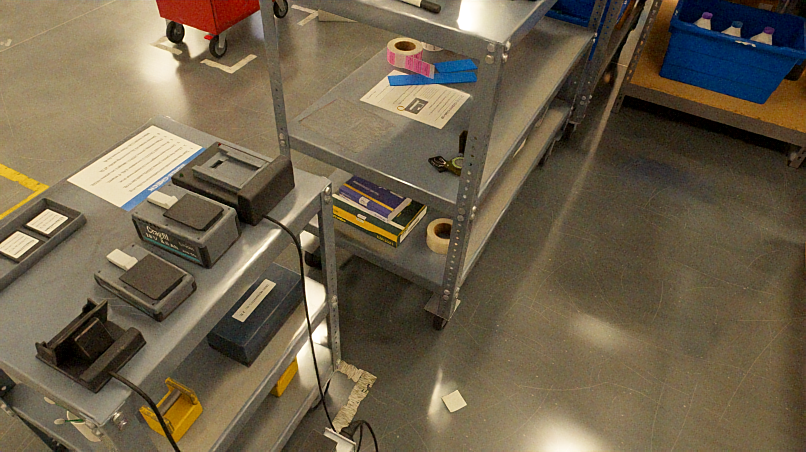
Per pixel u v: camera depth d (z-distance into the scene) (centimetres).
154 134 116.5
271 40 135.6
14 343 79.9
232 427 109.4
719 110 263.3
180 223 89.2
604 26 220.8
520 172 202.4
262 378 116.9
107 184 104.7
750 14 273.7
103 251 93.1
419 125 161.8
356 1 116.3
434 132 159.7
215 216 89.3
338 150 151.4
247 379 116.6
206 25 293.2
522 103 173.3
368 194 175.3
